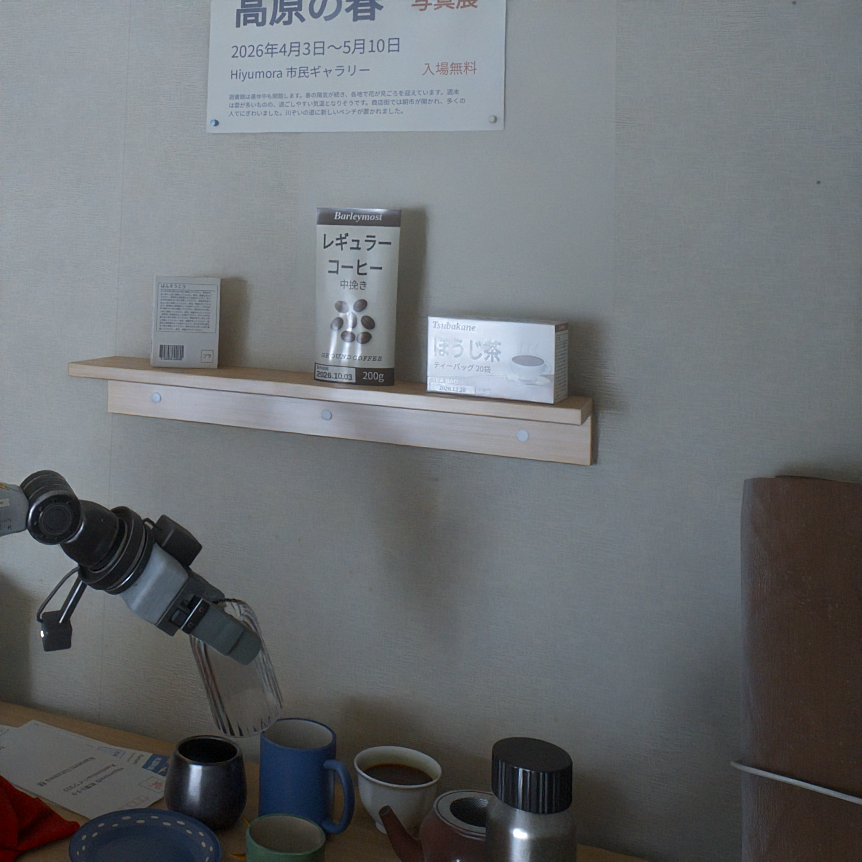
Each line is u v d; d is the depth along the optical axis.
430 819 1.027
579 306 1.187
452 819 1.010
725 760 1.094
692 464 1.128
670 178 1.160
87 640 1.396
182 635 1.344
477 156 1.245
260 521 1.315
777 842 0.913
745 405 1.113
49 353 1.456
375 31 1.304
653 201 1.165
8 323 1.486
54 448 1.440
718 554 1.112
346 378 1.200
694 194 1.149
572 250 1.195
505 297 1.219
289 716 1.280
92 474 1.414
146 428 1.388
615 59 1.193
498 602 1.195
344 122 1.311
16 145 1.505
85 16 1.477
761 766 0.944
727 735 1.095
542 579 1.179
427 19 1.279
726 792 1.091
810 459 1.085
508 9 1.245
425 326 1.253
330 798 1.107
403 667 1.231
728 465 1.115
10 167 1.506
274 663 1.293
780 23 1.129
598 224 1.186
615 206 1.180
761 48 1.135
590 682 1.150
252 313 1.342
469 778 1.192
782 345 1.104
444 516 1.227
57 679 1.409
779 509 0.981
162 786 1.198
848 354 1.080
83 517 0.909
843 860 0.877
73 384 1.437
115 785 1.196
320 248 1.237
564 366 1.139
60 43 1.490
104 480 1.406
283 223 1.335
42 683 1.418
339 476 1.280
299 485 1.299
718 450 1.120
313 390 1.182
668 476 1.137
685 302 1.144
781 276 1.109
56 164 1.476
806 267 1.101
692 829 1.100
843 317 1.084
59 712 1.404
